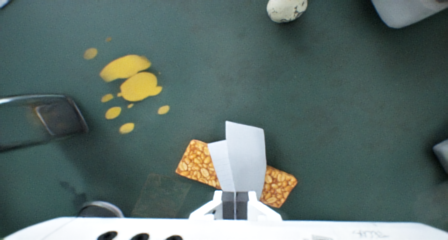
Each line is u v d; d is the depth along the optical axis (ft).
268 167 0.638
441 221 0.729
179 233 0.276
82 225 0.294
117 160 0.651
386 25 0.571
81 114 0.614
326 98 0.617
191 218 0.347
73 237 0.268
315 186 0.687
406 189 0.696
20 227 0.703
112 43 0.569
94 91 0.599
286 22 0.564
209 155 0.603
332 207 0.707
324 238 0.264
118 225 0.294
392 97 0.620
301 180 0.680
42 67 0.580
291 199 0.697
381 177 0.683
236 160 0.499
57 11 0.547
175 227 0.289
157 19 0.556
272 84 0.604
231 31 0.567
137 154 0.648
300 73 0.598
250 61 0.587
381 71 0.601
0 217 0.692
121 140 0.636
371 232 0.275
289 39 0.575
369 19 0.566
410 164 0.674
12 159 0.644
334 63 0.593
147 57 0.579
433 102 0.626
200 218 0.346
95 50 0.571
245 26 0.565
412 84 0.611
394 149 0.660
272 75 0.597
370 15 0.564
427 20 0.570
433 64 0.599
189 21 0.559
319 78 0.602
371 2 0.556
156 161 0.655
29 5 0.543
